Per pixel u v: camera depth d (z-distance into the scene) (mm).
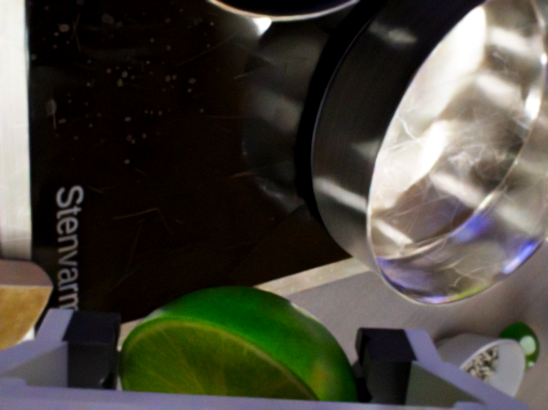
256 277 545
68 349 163
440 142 585
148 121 444
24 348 157
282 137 504
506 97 605
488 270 601
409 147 568
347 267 594
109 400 127
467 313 721
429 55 450
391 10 488
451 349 680
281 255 549
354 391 164
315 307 598
